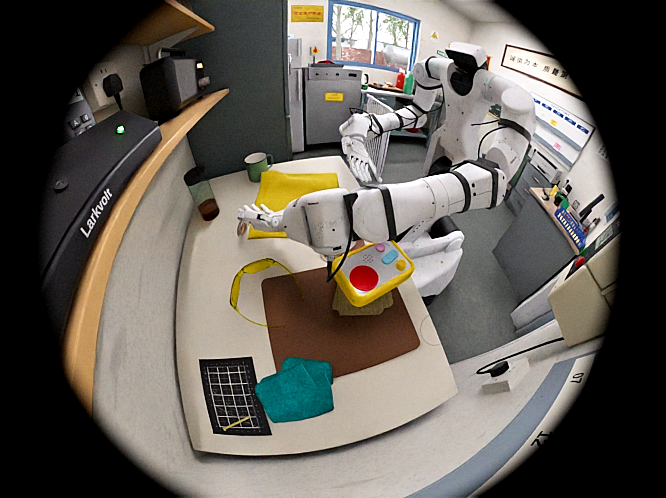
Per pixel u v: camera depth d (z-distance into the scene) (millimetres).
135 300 259
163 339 316
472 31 1206
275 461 226
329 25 1384
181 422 220
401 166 2210
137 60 167
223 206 620
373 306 383
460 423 187
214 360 332
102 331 141
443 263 934
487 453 65
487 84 284
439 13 1092
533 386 130
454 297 1208
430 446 163
